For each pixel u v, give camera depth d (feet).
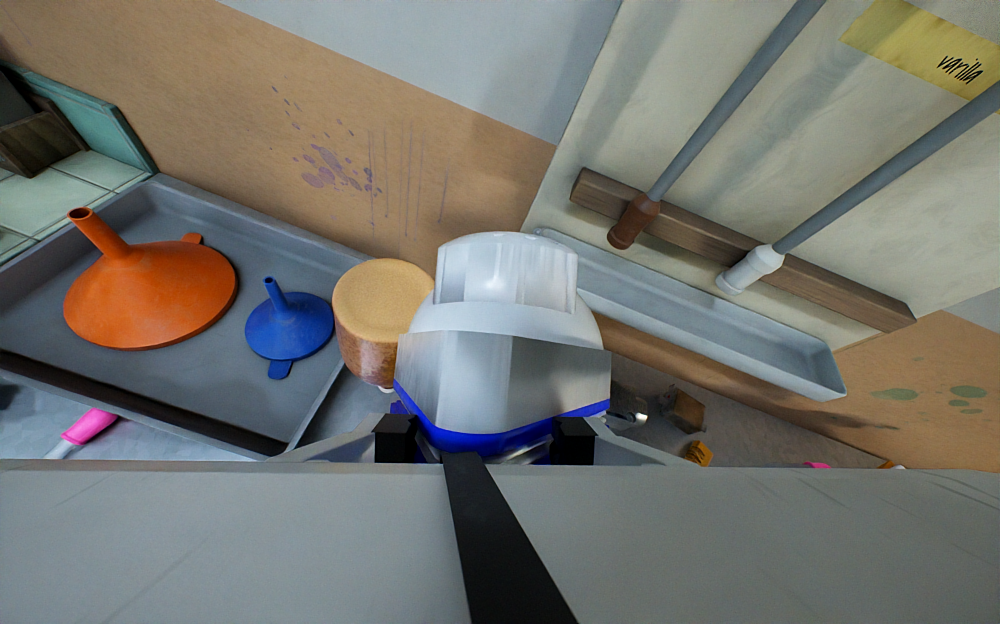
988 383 1.307
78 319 1.161
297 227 1.699
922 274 1.003
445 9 0.867
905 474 0.187
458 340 0.264
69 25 1.212
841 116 0.774
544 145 1.069
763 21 0.692
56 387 1.000
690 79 0.799
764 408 1.868
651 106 0.863
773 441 1.733
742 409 1.797
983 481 0.179
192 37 1.117
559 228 1.243
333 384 1.330
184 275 1.259
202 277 1.310
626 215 0.966
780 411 1.847
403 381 0.465
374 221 1.570
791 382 1.179
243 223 1.513
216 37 1.094
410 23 0.912
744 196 0.971
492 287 0.500
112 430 1.079
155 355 1.217
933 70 0.678
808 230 0.848
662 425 1.615
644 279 1.305
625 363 1.763
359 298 0.848
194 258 1.329
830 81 0.734
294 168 1.450
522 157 1.121
